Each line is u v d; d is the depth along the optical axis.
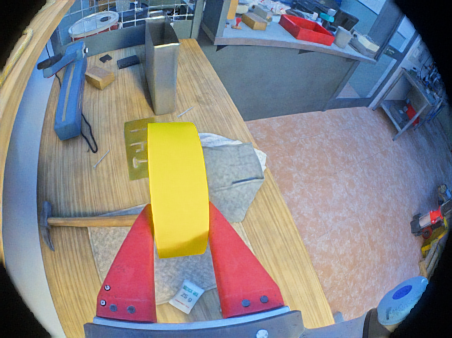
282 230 0.547
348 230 1.478
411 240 1.541
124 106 0.651
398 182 1.900
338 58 1.429
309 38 0.971
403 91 2.499
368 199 1.673
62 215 0.444
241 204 0.527
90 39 0.707
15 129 0.359
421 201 1.871
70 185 0.489
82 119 0.597
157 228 0.128
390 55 1.525
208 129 0.663
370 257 1.384
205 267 0.465
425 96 1.570
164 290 0.419
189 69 0.797
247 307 0.095
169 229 0.131
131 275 0.103
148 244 0.124
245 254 0.124
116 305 0.086
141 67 0.762
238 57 1.173
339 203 1.587
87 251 0.421
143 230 0.131
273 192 0.599
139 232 0.130
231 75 1.288
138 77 0.730
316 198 1.568
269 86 1.507
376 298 1.193
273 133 1.801
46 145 0.524
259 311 0.096
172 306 0.406
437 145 2.965
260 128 1.799
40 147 0.515
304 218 1.466
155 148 0.135
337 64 1.497
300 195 1.554
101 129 0.593
